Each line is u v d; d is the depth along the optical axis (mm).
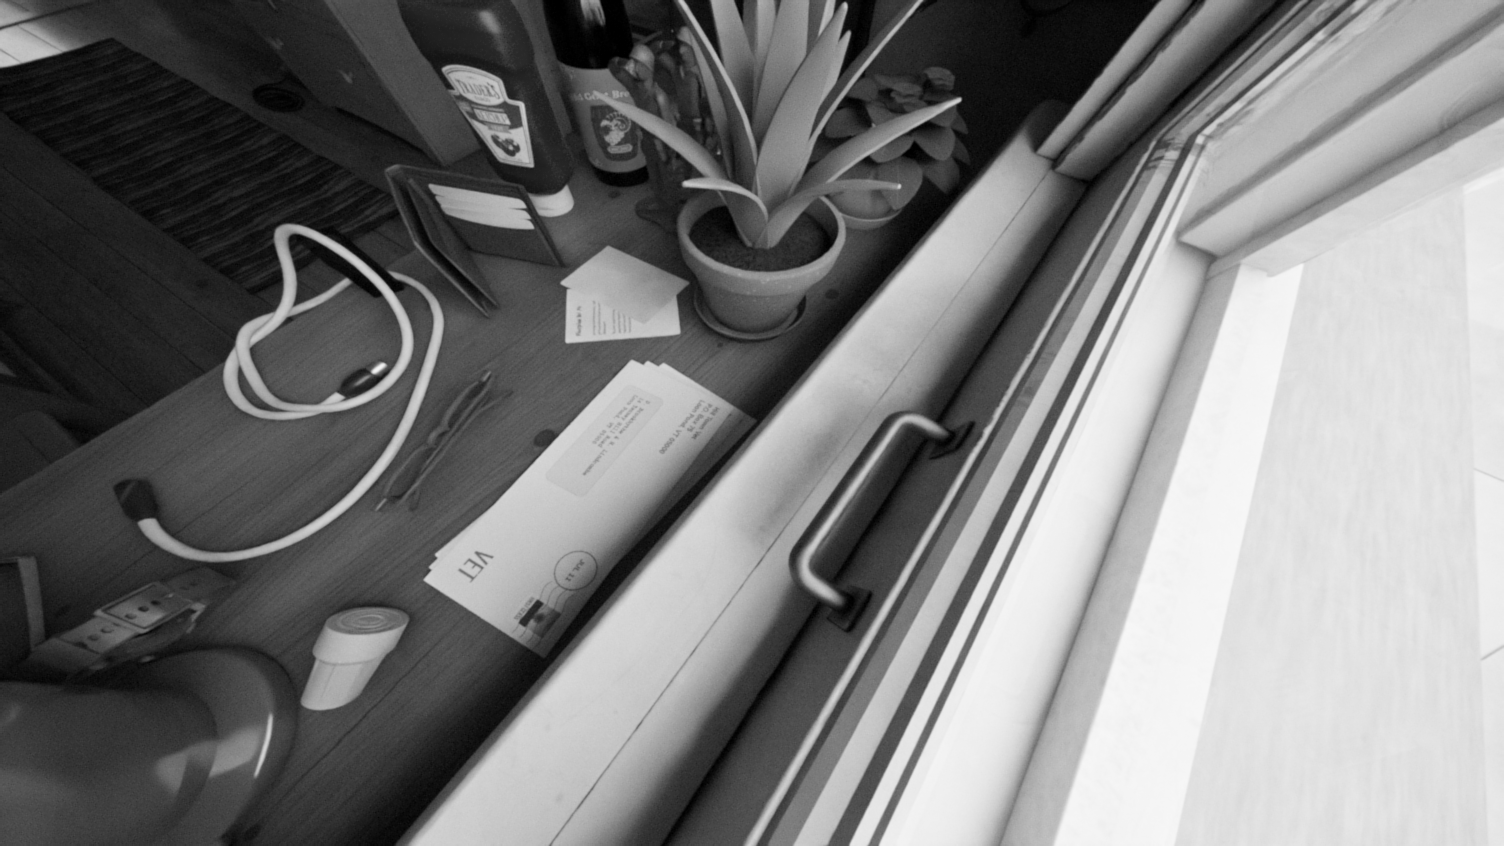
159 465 278
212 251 1400
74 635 179
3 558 250
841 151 215
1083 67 715
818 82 152
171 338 1248
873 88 317
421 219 274
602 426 293
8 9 2133
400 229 1481
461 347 327
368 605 244
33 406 941
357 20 1210
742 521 175
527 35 272
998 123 846
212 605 242
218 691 206
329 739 215
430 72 1419
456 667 231
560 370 320
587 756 138
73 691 162
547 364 322
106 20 2107
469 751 214
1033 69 751
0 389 889
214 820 187
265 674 217
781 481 183
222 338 1252
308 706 201
